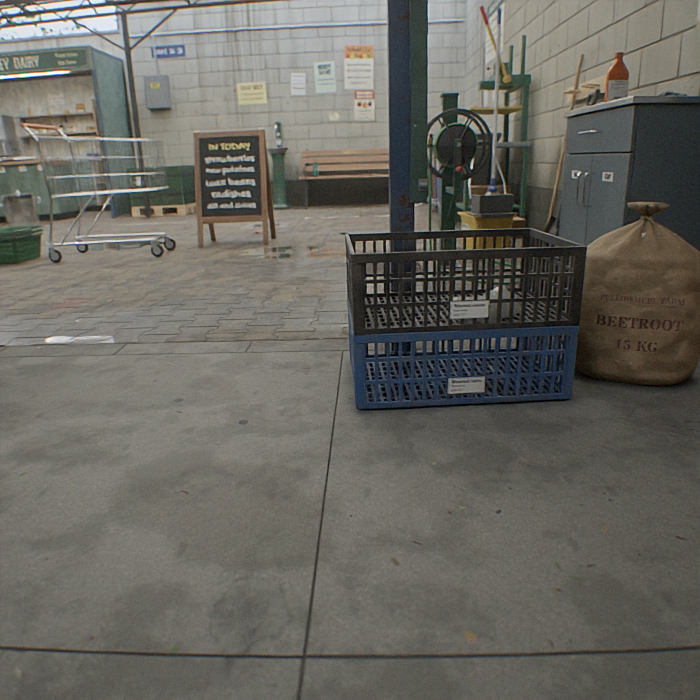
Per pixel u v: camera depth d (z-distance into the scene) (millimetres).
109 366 1897
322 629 796
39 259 4343
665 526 986
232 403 1573
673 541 946
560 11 3930
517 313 1567
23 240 4224
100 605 847
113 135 7736
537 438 1322
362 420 1446
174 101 8097
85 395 1658
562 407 1480
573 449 1265
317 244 4550
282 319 2406
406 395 1588
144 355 1998
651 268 1476
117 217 7846
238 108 8110
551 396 1506
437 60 7827
